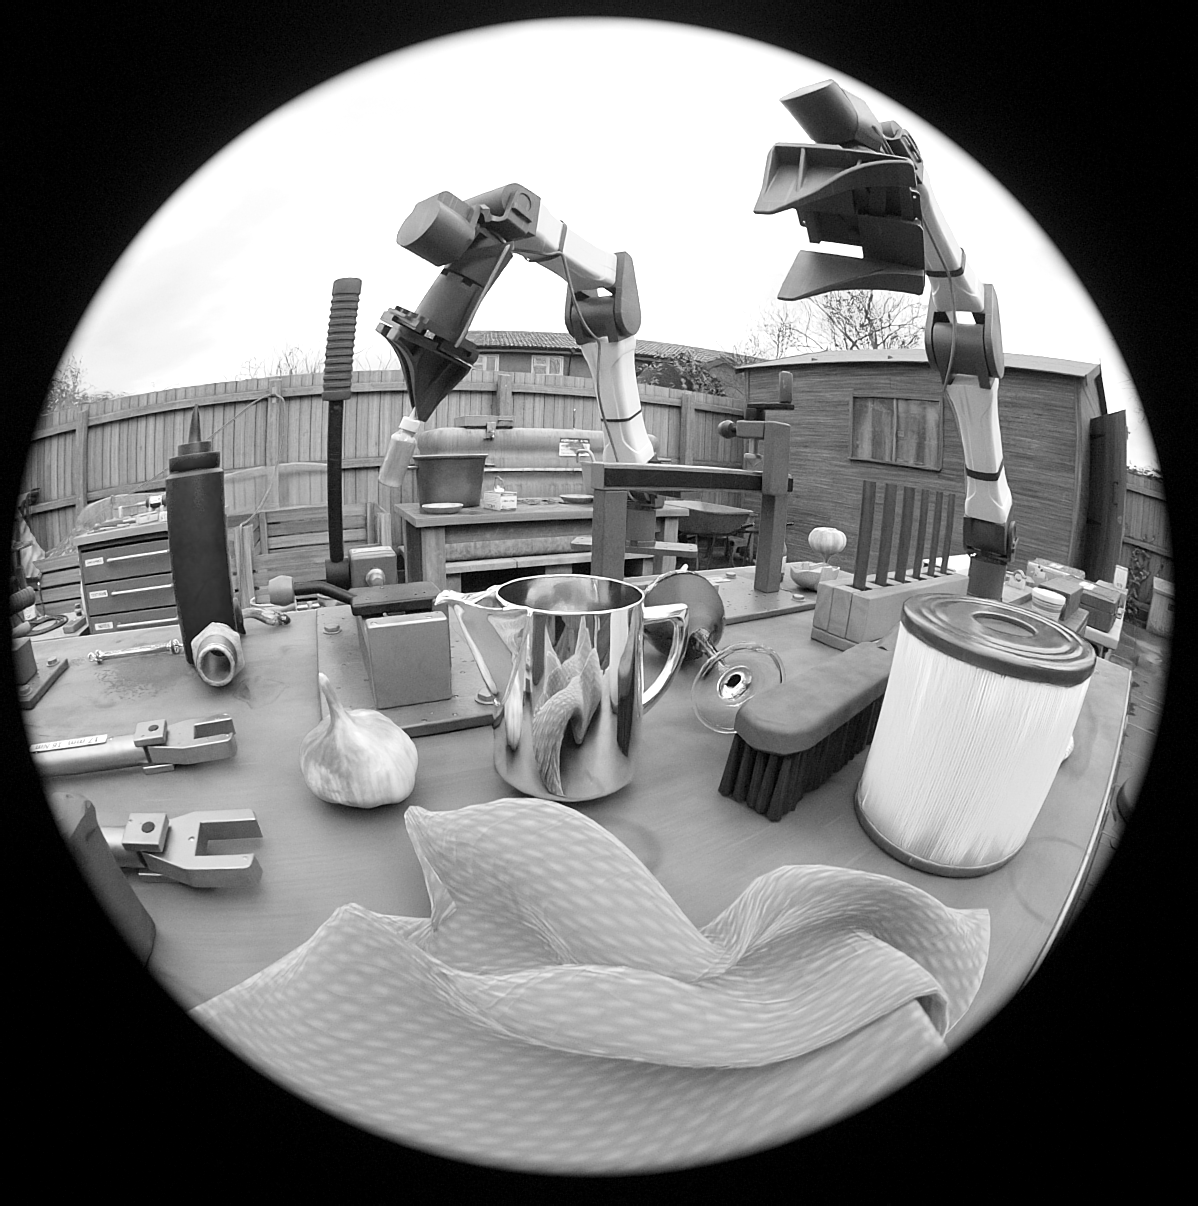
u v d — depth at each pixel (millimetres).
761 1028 88
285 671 353
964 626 176
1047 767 141
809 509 4688
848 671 266
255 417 3472
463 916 150
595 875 140
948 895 153
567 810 170
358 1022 96
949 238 334
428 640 300
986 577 573
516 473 3670
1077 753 229
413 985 106
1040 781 143
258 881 148
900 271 270
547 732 214
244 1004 88
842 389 4103
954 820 160
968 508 553
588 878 138
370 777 200
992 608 205
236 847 170
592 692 212
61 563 2033
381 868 181
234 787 211
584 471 2322
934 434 6016
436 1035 101
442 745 280
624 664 217
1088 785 192
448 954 137
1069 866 139
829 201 257
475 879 153
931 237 316
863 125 223
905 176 192
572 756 216
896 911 120
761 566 598
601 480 463
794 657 425
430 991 105
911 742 182
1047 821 177
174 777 203
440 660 306
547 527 1947
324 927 118
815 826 214
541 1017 88
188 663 343
